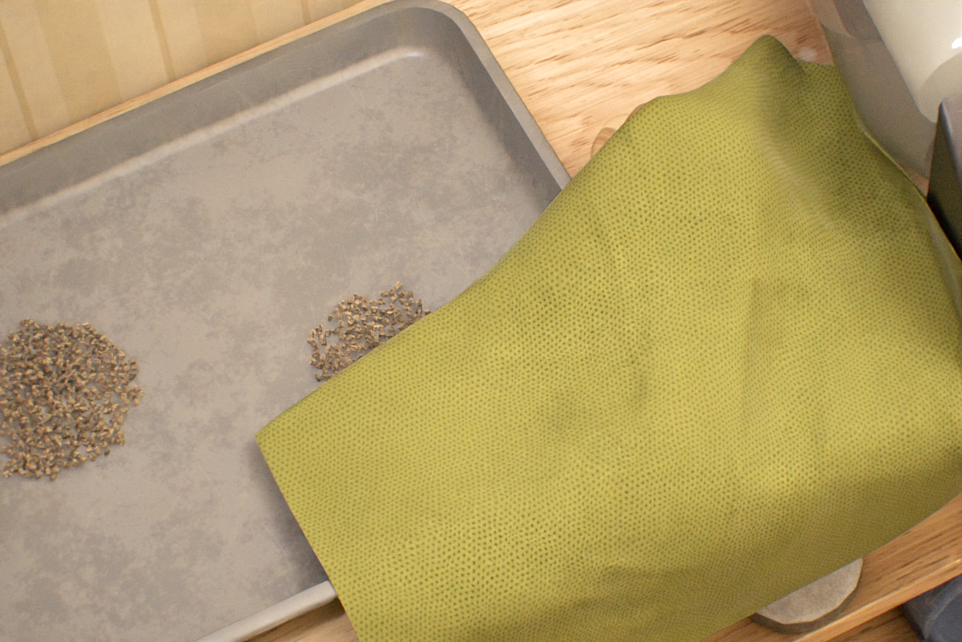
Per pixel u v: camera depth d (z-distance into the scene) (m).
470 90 1.090
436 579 0.949
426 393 0.995
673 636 1.030
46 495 0.997
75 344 1.031
